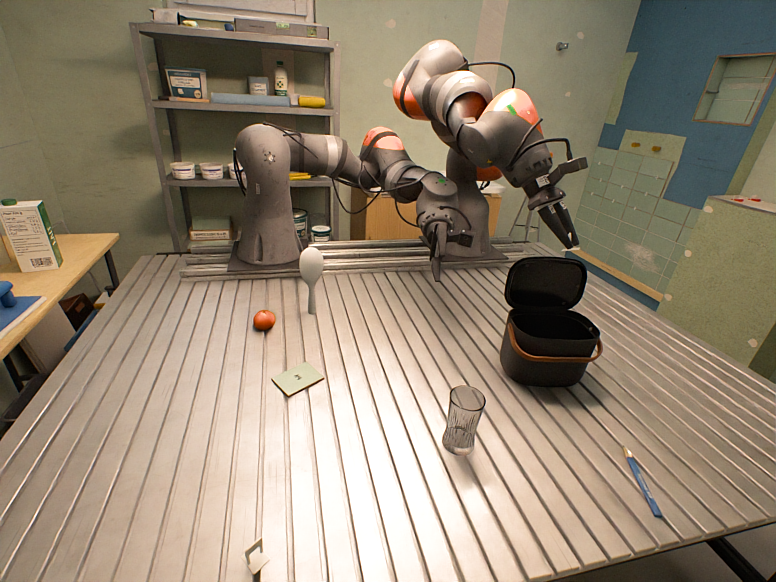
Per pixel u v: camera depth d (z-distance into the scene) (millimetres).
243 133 1221
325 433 772
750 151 1870
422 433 786
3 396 1603
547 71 2395
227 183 1898
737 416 881
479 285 1411
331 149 1316
